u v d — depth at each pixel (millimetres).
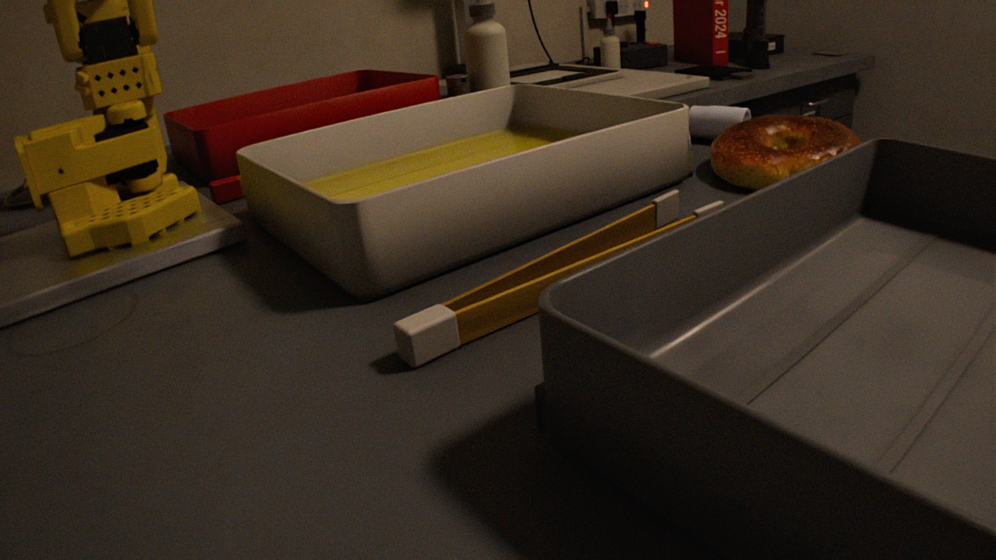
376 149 446
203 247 350
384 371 231
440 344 233
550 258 277
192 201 379
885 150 291
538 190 320
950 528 89
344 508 169
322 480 180
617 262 189
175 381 233
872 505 100
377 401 214
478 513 164
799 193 250
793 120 409
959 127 1555
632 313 201
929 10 1513
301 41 1292
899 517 96
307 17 1283
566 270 263
